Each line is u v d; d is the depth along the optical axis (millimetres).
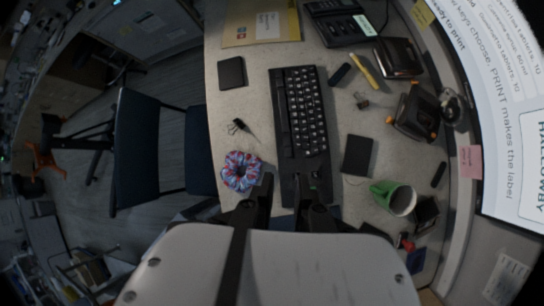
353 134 429
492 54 100
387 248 57
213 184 759
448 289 246
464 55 175
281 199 449
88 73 1166
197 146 774
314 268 50
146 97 552
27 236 887
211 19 508
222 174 463
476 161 206
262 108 473
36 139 1668
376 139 426
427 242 383
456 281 238
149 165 580
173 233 66
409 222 400
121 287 1081
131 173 492
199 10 880
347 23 411
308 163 440
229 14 492
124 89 449
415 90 342
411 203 330
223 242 63
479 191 193
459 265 249
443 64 300
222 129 488
